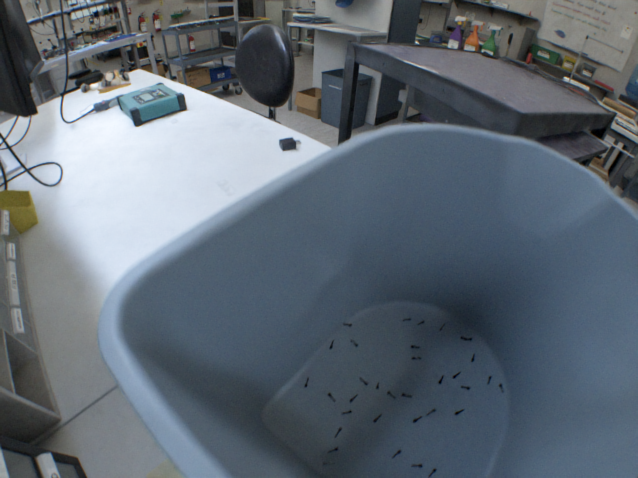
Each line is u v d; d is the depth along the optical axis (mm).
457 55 781
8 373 219
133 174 628
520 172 257
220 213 142
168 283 126
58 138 798
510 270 310
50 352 324
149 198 566
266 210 157
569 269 247
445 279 373
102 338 92
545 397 254
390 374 345
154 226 508
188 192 582
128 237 486
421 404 319
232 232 145
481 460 271
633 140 1102
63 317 364
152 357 113
